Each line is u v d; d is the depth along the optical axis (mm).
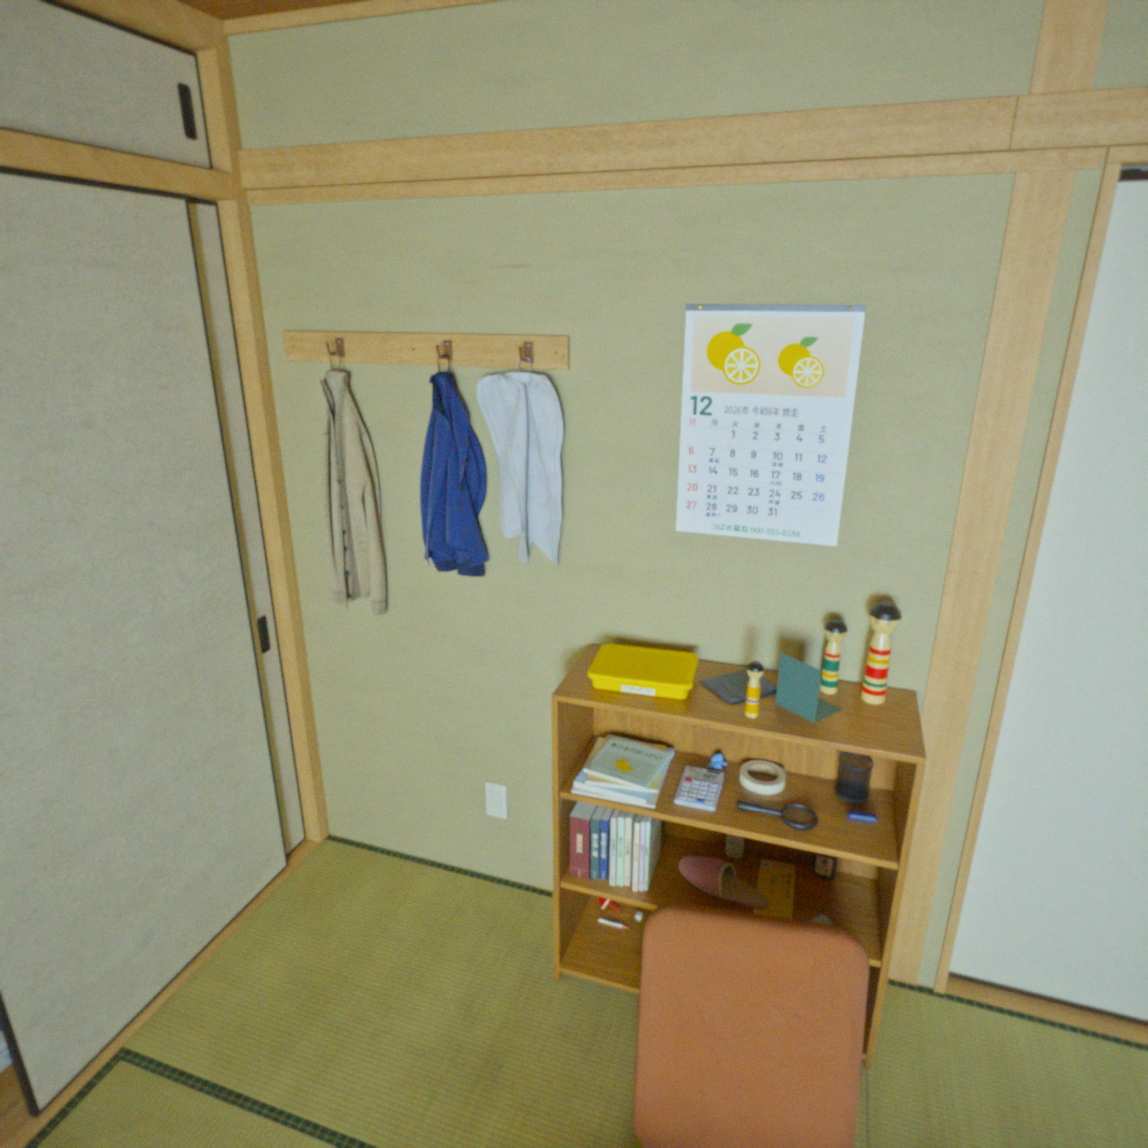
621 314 1791
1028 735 1836
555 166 1714
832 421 1711
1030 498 1633
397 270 1938
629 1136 1717
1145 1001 1951
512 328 1887
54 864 1721
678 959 1548
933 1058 1894
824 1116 1516
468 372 1962
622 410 1862
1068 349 1517
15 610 1574
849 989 1491
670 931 1554
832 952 1497
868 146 1510
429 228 1876
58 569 1652
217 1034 1953
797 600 1869
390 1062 1882
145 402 1812
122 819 1881
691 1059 1560
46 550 1622
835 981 1493
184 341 1899
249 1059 1889
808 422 1729
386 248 1929
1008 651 1735
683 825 2167
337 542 2186
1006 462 1621
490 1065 1875
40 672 1640
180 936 2106
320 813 2616
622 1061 1885
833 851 1720
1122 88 1360
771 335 1696
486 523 2085
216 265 2005
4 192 1465
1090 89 1387
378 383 2057
